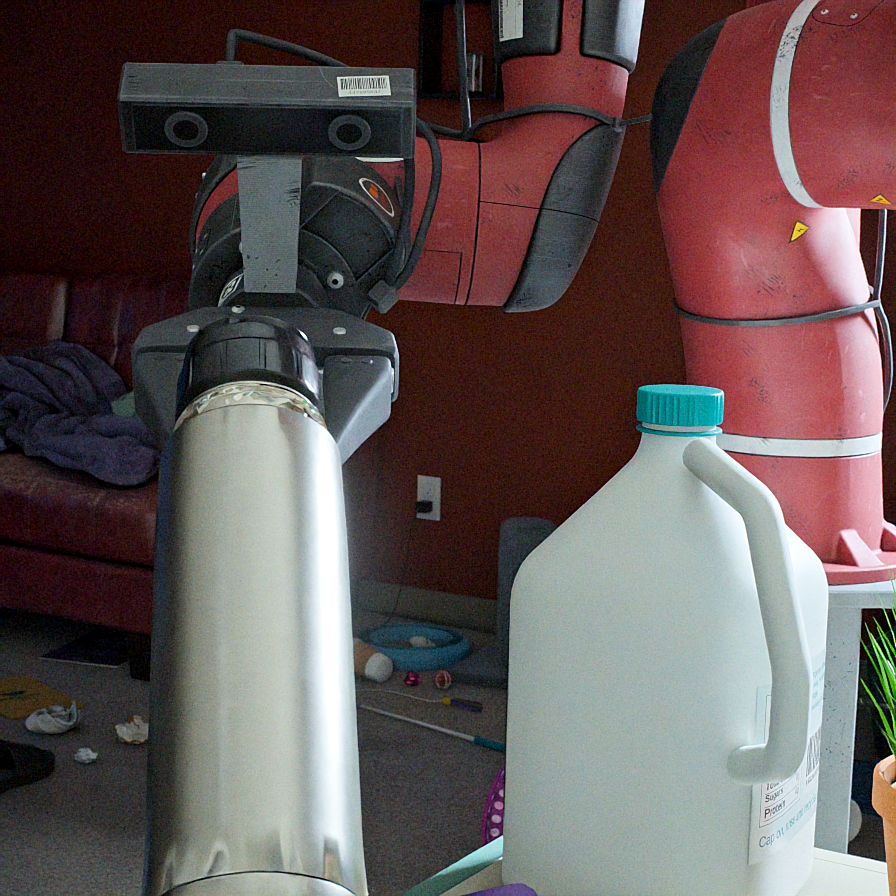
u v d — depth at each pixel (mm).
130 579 4232
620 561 895
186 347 780
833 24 1132
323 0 4883
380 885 3105
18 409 4803
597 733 899
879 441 1300
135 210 5301
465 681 4337
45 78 5424
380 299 843
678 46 4374
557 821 916
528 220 940
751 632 871
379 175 875
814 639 932
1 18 5488
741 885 890
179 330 789
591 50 937
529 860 928
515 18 948
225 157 924
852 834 3364
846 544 1262
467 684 4332
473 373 4773
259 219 802
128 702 4117
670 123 1216
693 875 887
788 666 820
